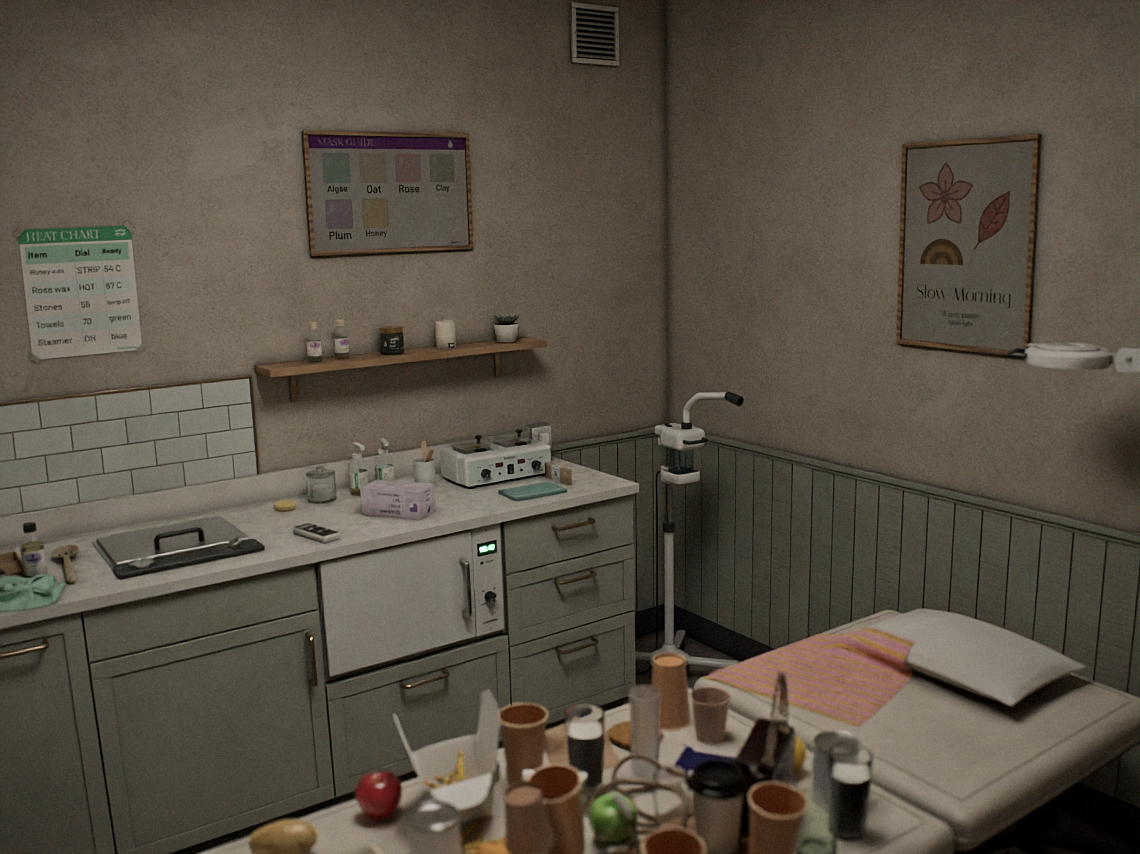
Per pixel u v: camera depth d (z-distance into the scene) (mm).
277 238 3173
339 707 2885
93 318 2898
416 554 2953
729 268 3790
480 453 3400
